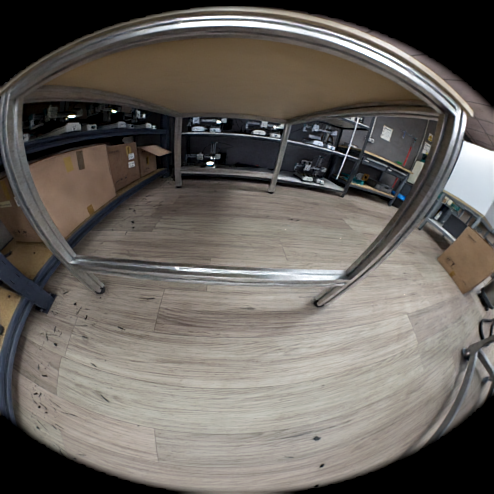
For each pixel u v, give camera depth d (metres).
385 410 0.164
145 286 0.558
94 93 0.159
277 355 0.404
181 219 0.935
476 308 0.445
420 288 0.642
